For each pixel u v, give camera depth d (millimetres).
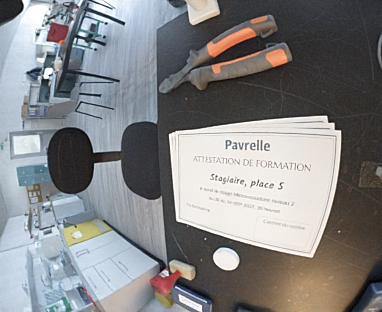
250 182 156
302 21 76
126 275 1186
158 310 1202
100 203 2521
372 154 62
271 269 142
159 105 233
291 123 119
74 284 1390
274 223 140
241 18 121
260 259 153
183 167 216
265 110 135
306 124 108
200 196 203
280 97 122
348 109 75
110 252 1533
